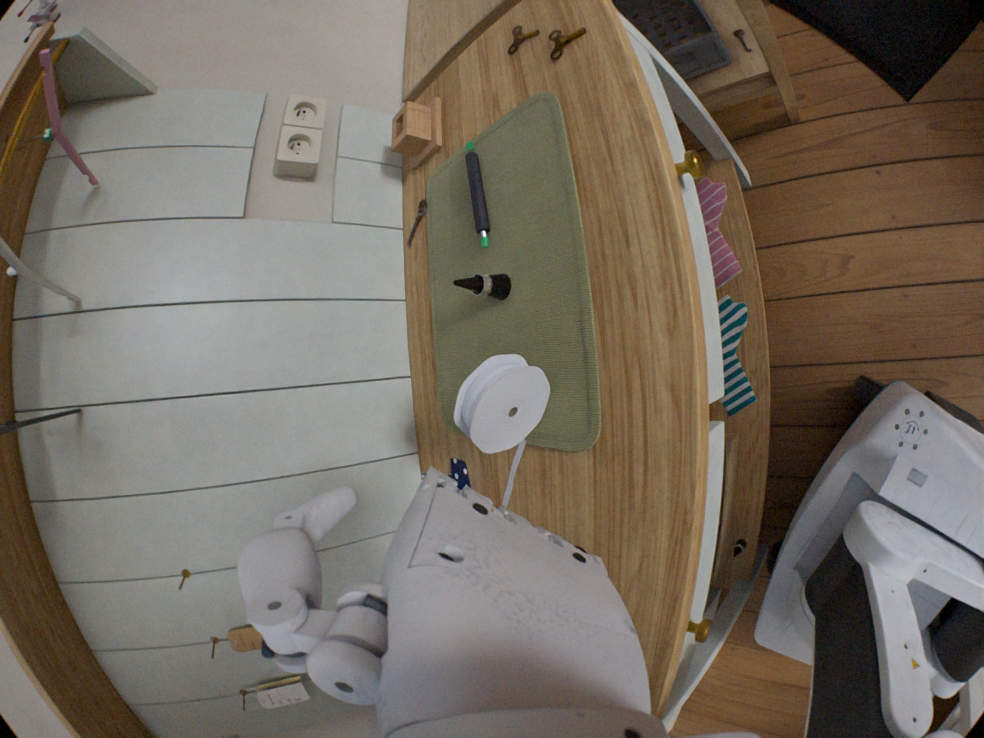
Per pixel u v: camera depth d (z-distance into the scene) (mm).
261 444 424
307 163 440
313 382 476
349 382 526
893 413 308
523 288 366
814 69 470
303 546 89
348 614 63
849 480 405
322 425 481
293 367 459
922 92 227
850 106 431
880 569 221
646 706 50
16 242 155
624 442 291
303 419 464
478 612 62
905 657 96
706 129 523
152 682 230
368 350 531
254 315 425
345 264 510
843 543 304
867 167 455
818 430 652
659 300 258
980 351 267
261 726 323
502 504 420
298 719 369
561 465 346
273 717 343
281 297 449
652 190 249
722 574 676
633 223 267
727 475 626
